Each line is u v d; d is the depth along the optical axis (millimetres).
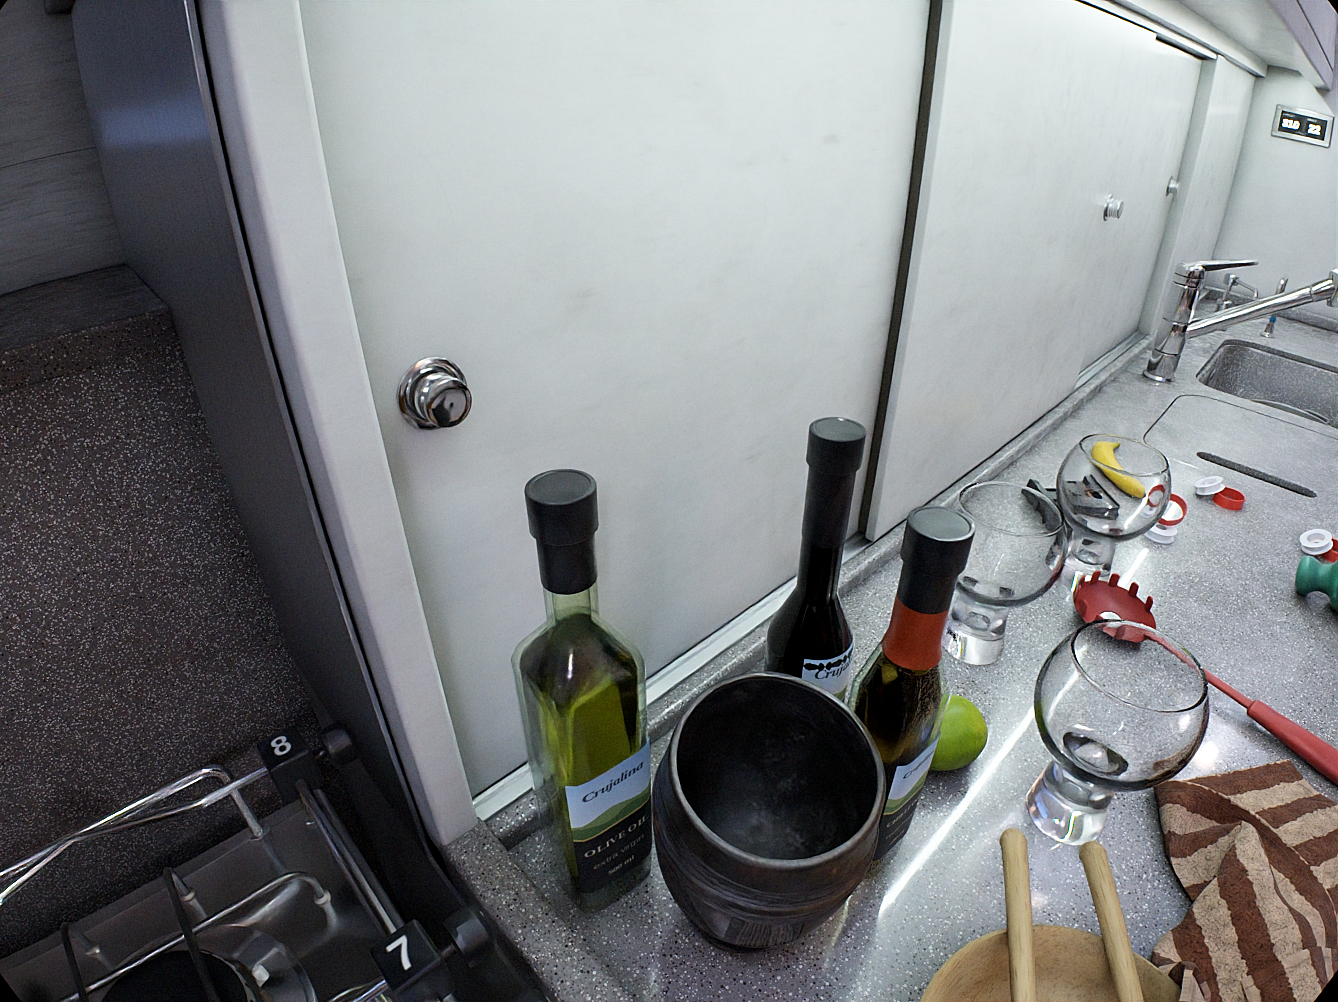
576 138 352
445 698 434
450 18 286
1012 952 351
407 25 275
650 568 531
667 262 428
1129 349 1303
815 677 463
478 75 305
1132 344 1332
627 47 351
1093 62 717
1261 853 408
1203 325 1148
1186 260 1462
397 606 355
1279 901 380
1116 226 1047
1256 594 701
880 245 586
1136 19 768
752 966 410
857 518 755
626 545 501
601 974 380
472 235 334
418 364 338
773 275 503
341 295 279
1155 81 961
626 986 400
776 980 402
